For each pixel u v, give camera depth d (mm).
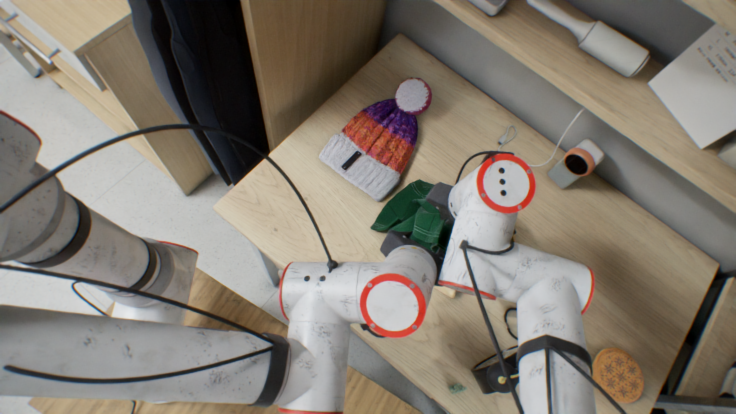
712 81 690
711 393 920
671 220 1059
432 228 869
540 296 535
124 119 1408
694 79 712
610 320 970
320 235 521
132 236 639
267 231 945
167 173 1717
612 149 1019
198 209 1786
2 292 1589
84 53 1002
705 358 945
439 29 1093
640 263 1028
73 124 1848
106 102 1421
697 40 685
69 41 980
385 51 1154
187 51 815
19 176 406
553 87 999
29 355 364
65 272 537
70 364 378
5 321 366
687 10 718
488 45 1031
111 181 1783
